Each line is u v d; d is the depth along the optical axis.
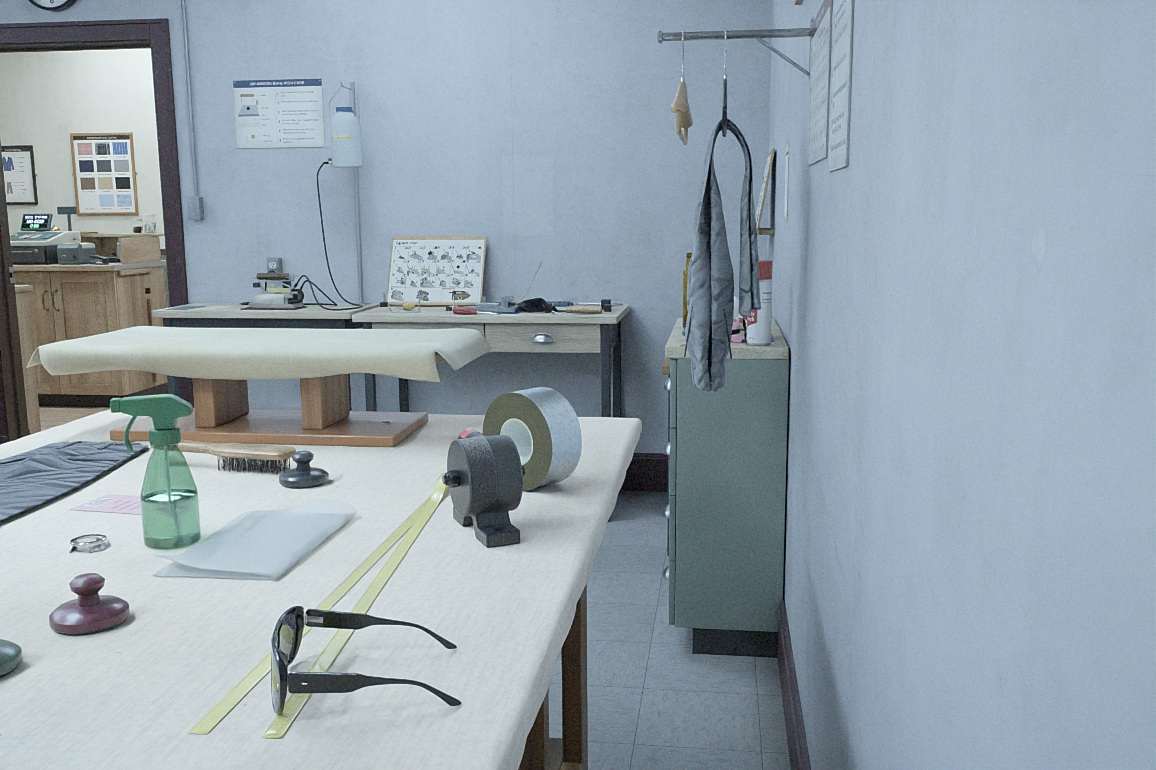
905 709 1.062
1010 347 0.696
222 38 4.775
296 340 1.877
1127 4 0.503
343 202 4.826
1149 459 0.468
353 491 1.517
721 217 2.328
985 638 0.750
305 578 1.157
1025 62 0.672
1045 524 0.616
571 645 1.968
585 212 4.683
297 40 4.730
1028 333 0.656
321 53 4.725
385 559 1.218
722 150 4.559
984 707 0.750
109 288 6.857
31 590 1.128
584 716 2.031
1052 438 0.605
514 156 4.685
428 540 1.288
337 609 1.066
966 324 0.822
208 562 1.212
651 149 4.599
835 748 1.675
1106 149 0.527
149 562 1.214
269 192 4.866
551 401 1.491
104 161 8.675
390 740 0.802
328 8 4.688
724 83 2.306
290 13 4.714
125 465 1.684
